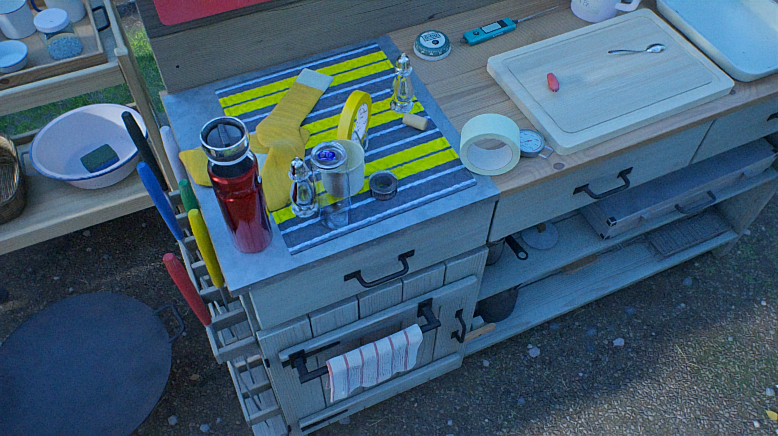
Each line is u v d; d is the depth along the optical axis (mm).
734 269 2075
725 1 1488
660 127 1244
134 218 2167
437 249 1206
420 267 1230
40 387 1623
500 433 1749
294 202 1067
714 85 1286
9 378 1622
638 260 1945
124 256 2076
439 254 1224
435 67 1342
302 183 1040
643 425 1767
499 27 1396
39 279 2022
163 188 1334
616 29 1390
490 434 1747
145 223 2156
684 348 1906
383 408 1787
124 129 2023
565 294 1871
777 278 2055
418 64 1347
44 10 1529
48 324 1711
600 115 1231
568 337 1923
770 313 1980
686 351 1900
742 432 1758
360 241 1074
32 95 1499
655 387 1833
